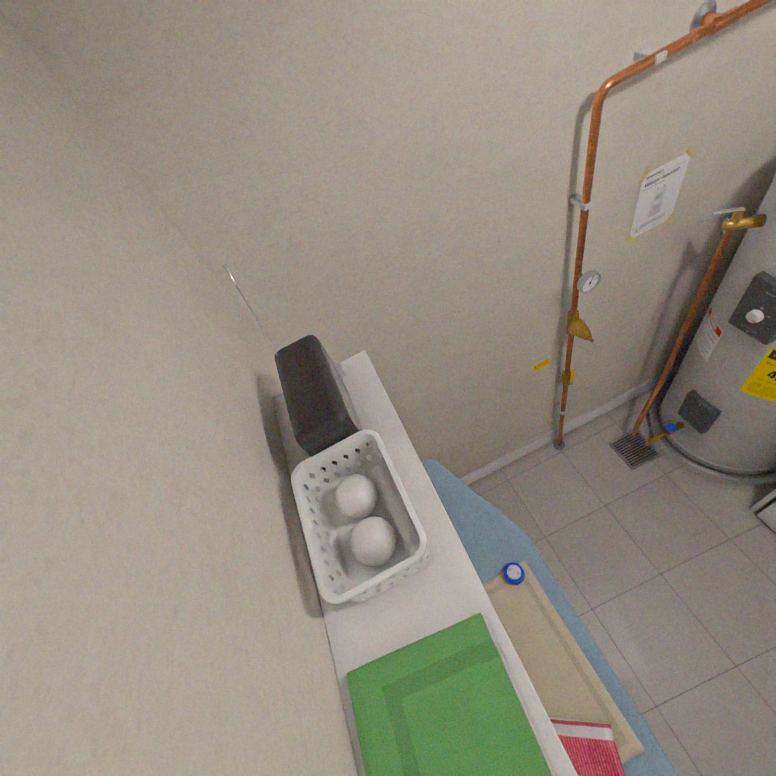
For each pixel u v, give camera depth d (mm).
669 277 1507
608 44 838
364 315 1094
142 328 465
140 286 511
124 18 573
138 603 280
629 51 864
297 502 560
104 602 257
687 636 1558
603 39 827
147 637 275
